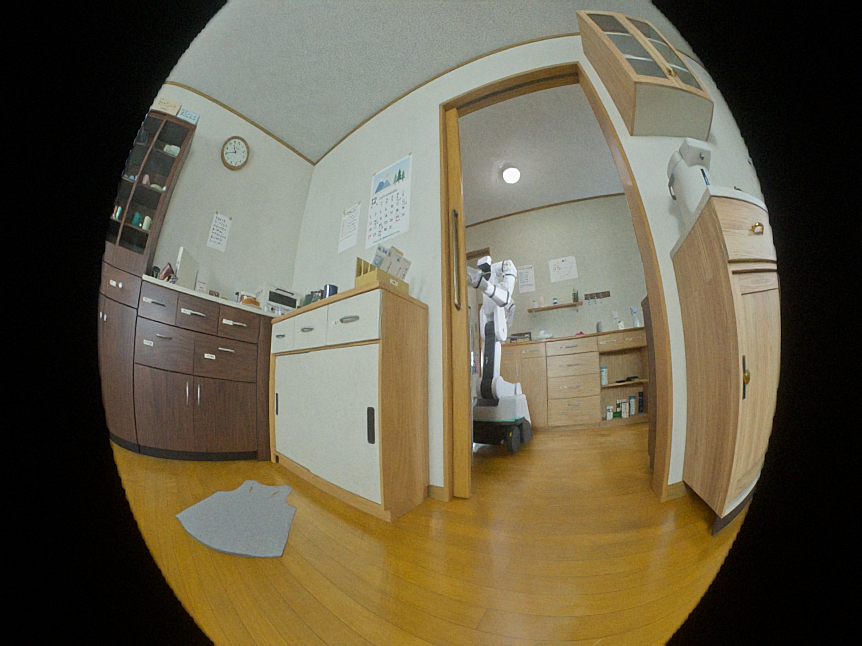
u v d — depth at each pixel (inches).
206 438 37.38
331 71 53.08
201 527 16.32
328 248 70.98
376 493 33.80
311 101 61.39
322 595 16.10
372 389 36.43
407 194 57.00
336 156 79.87
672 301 27.43
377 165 65.28
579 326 105.95
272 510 29.41
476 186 110.92
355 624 13.53
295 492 38.60
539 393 101.45
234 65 34.73
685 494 21.01
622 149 32.61
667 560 12.09
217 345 43.39
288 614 11.92
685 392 24.64
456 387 46.52
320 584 17.62
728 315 12.91
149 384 24.69
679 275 25.44
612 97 33.04
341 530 29.47
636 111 26.30
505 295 76.48
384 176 62.60
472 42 48.71
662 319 28.13
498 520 33.67
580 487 39.64
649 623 6.28
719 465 12.09
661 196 28.85
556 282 113.86
